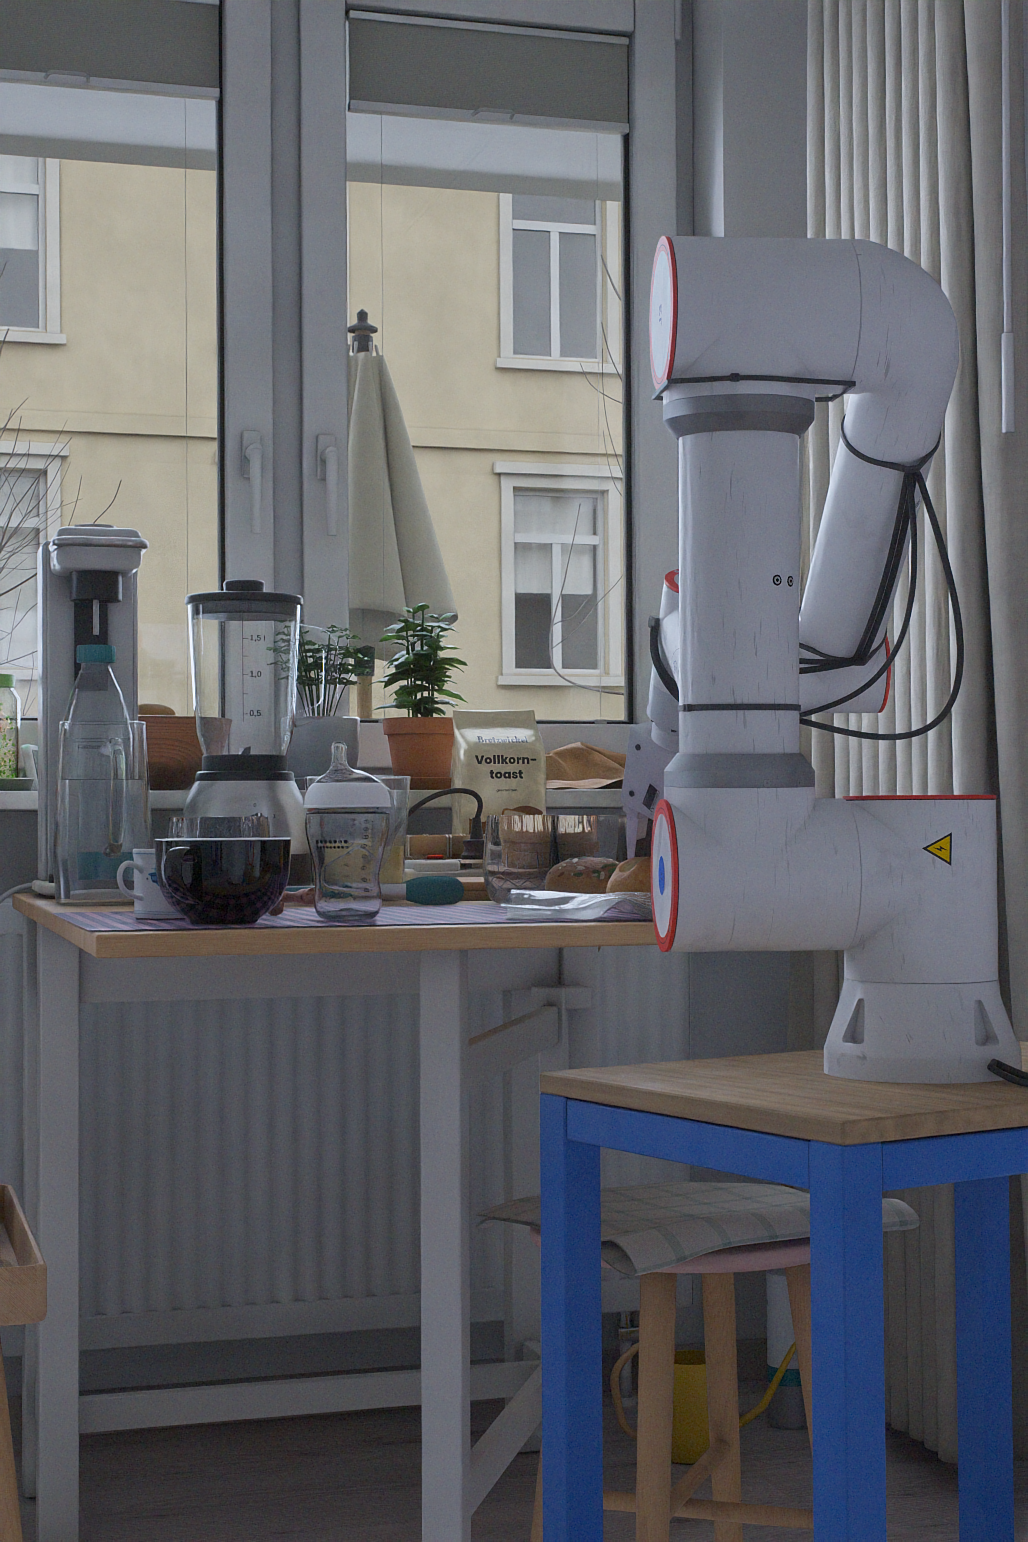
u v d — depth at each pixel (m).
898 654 2.943
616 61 3.508
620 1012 3.222
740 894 1.667
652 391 3.498
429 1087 2.175
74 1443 2.597
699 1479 2.203
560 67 3.484
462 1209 2.174
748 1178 3.405
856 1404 1.458
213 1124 3.052
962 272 2.795
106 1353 3.131
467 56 3.440
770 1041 3.420
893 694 2.969
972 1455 1.967
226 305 3.320
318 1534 2.670
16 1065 2.981
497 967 2.766
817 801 1.715
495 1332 3.288
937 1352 2.825
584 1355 1.727
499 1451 2.377
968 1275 1.972
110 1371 3.132
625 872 2.192
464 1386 2.175
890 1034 1.675
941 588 2.834
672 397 1.696
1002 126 2.754
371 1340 3.236
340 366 3.360
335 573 3.350
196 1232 3.043
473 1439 3.071
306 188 3.353
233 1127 3.059
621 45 3.514
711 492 1.683
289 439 3.357
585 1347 1.727
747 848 1.667
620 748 3.469
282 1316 3.070
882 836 1.685
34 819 3.121
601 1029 3.214
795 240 1.696
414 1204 3.130
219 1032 3.057
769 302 1.663
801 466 3.458
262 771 2.714
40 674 2.782
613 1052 3.214
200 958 2.664
